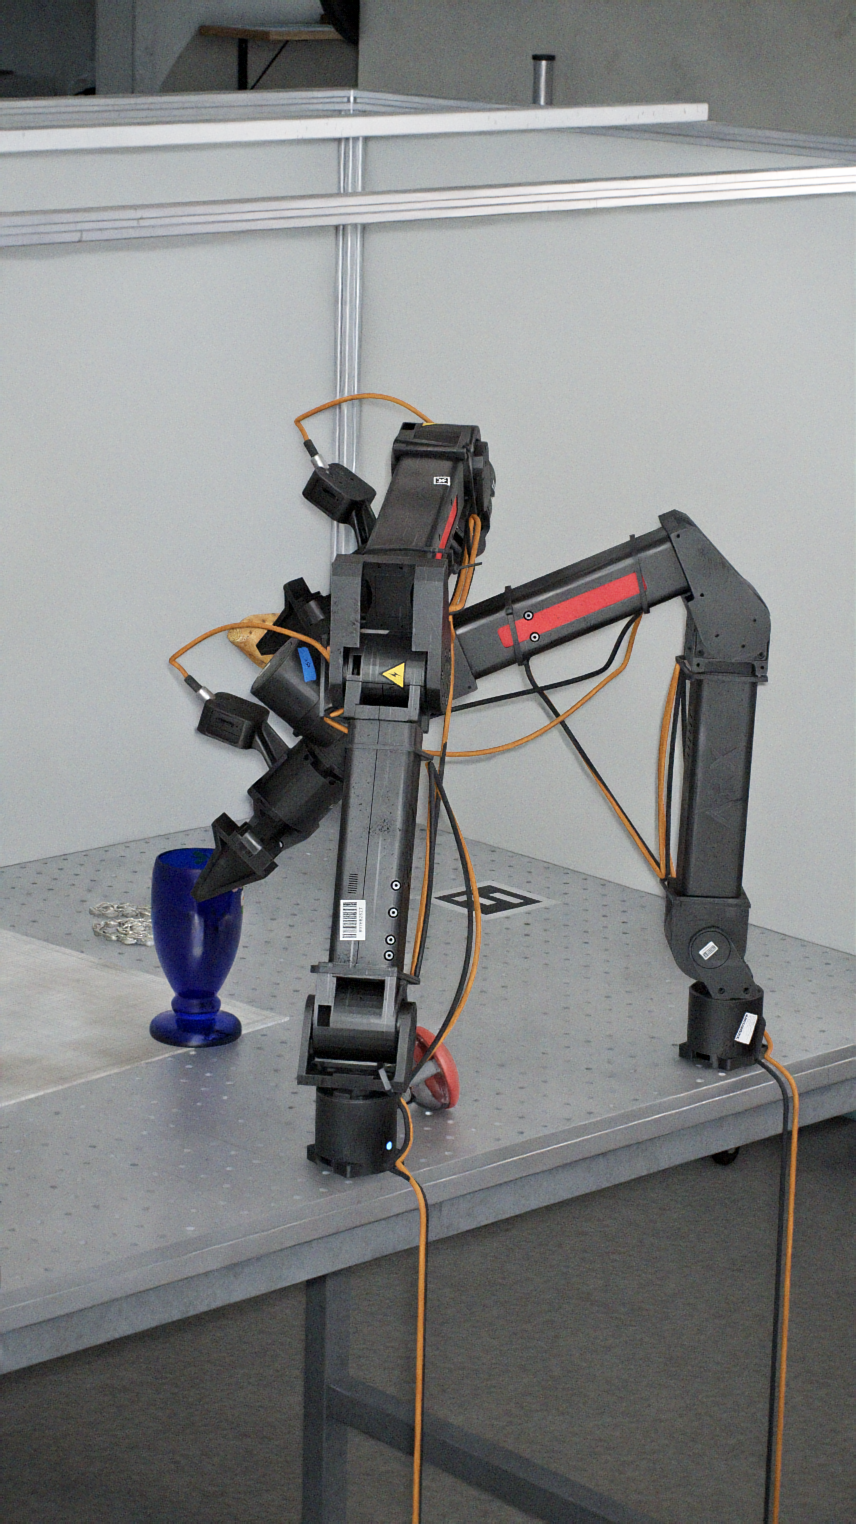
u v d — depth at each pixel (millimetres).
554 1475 3725
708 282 3366
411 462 2951
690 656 2973
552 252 3508
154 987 3201
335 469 3097
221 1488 4184
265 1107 2912
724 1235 4986
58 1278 2562
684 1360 4571
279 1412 4390
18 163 3426
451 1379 4497
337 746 2956
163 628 3648
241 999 3181
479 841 3702
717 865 2994
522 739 2978
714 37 5458
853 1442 4347
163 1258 2624
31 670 3547
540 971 3281
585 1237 4967
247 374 3658
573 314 3499
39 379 3489
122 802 3654
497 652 2943
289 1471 4232
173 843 3669
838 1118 5459
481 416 3612
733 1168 5241
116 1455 4263
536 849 3642
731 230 3336
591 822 3579
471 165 3573
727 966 2999
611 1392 4471
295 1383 4474
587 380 3498
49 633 3554
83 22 9644
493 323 3581
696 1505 4171
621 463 3480
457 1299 4744
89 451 3544
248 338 3650
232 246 3615
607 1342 4620
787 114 5372
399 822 2786
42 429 3502
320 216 2541
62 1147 2812
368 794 2792
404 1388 4467
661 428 3436
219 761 3729
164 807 3692
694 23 5484
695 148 3355
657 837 3515
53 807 3597
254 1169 2776
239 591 3705
